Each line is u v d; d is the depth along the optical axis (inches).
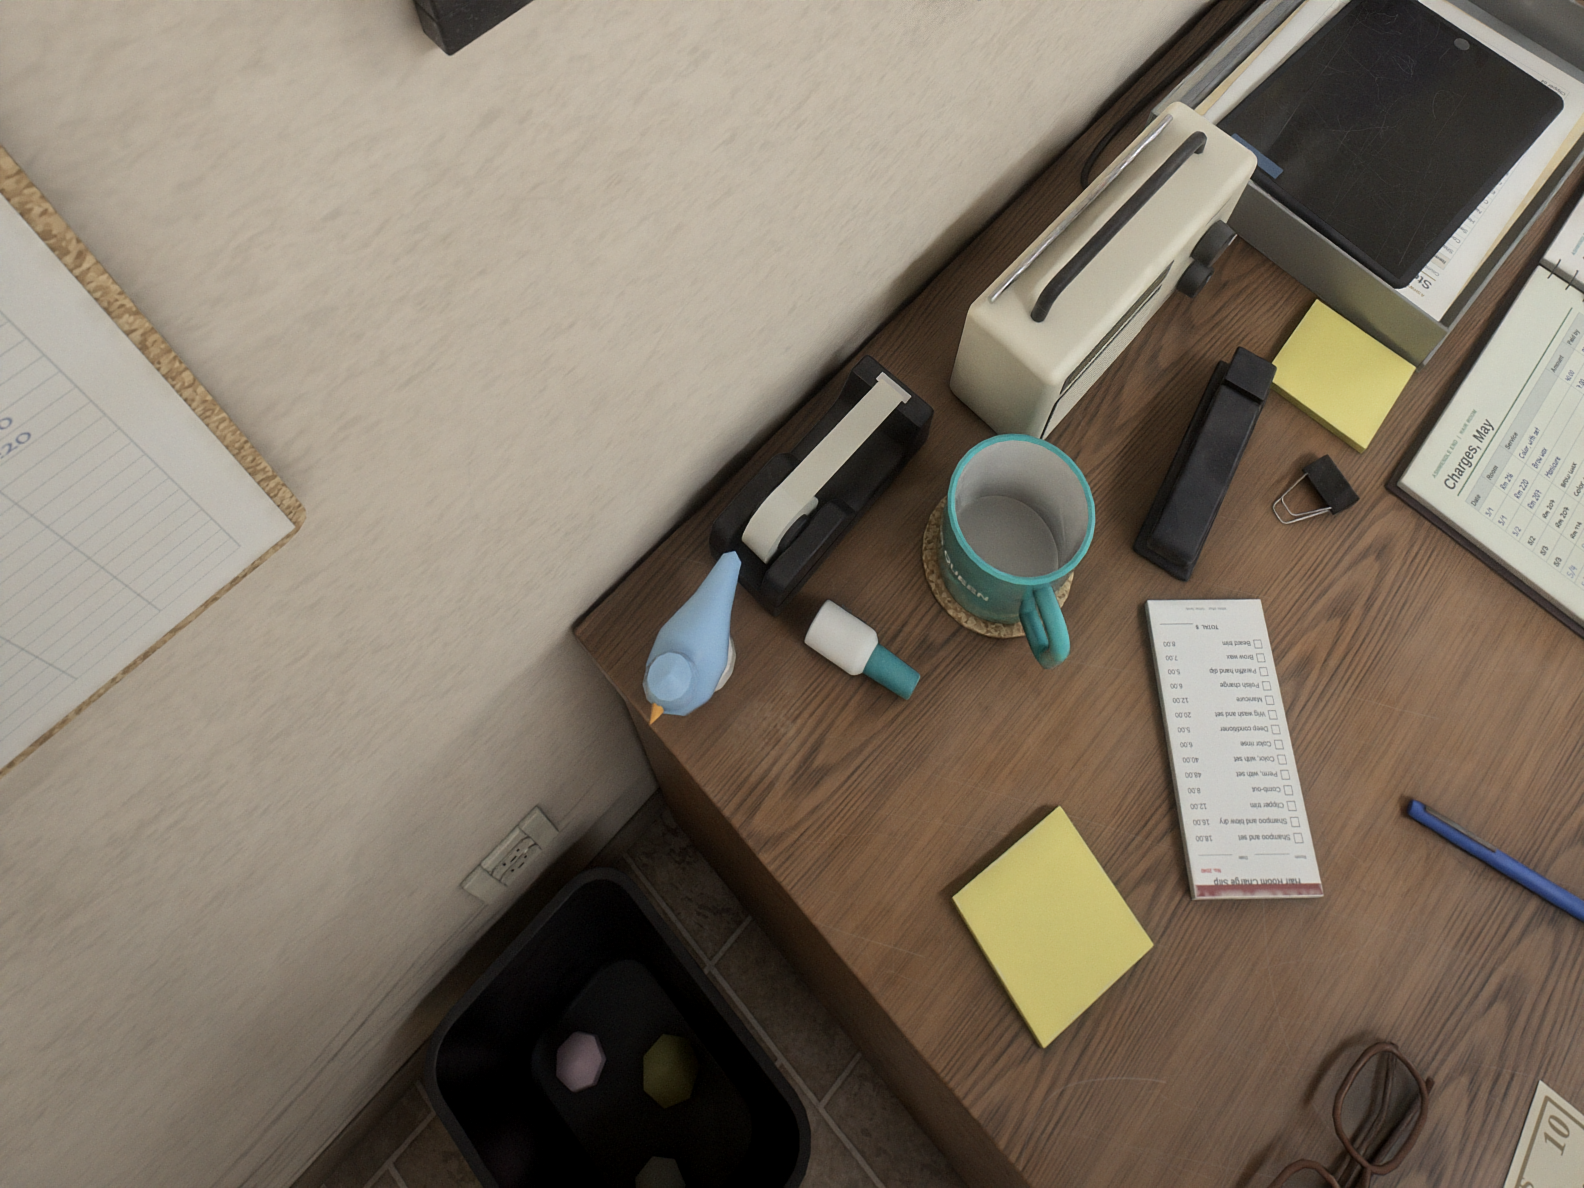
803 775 29.01
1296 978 26.92
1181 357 35.52
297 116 14.00
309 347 16.60
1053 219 38.14
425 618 24.35
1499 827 28.72
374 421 18.85
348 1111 43.34
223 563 17.28
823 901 27.55
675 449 29.35
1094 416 34.41
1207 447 32.03
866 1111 47.91
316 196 15.00
